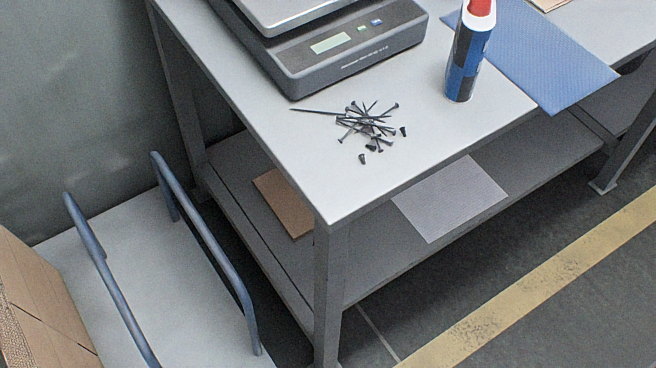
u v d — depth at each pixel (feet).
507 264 6.044
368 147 3.242
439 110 3.423
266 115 3.372
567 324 5.699
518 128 6.285
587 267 6.043
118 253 5.646
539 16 3.896
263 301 5.758
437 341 5.572
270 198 5.650
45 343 4.062
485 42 3.098
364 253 5.410
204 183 5.913
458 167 5.978
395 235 5.523
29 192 5.304
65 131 5.054
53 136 5.019
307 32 3.461
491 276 5.965
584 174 6.702
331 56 3.349
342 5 3.430
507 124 3.391
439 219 5.630
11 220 5.417
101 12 4.460
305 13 3.307
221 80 3.515
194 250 5.682
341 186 3.111
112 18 4.549
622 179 6.675
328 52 3.367
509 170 5.973
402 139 3.297
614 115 6.419
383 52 3.550
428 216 5.646
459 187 5.842
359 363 5.441
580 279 5.969
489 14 3.088
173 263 5.600
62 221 5.810
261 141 3.304
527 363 5.478
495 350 5.539
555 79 3.573
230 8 3.567
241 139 6.116
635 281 5.970
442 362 5.462
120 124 5.354
